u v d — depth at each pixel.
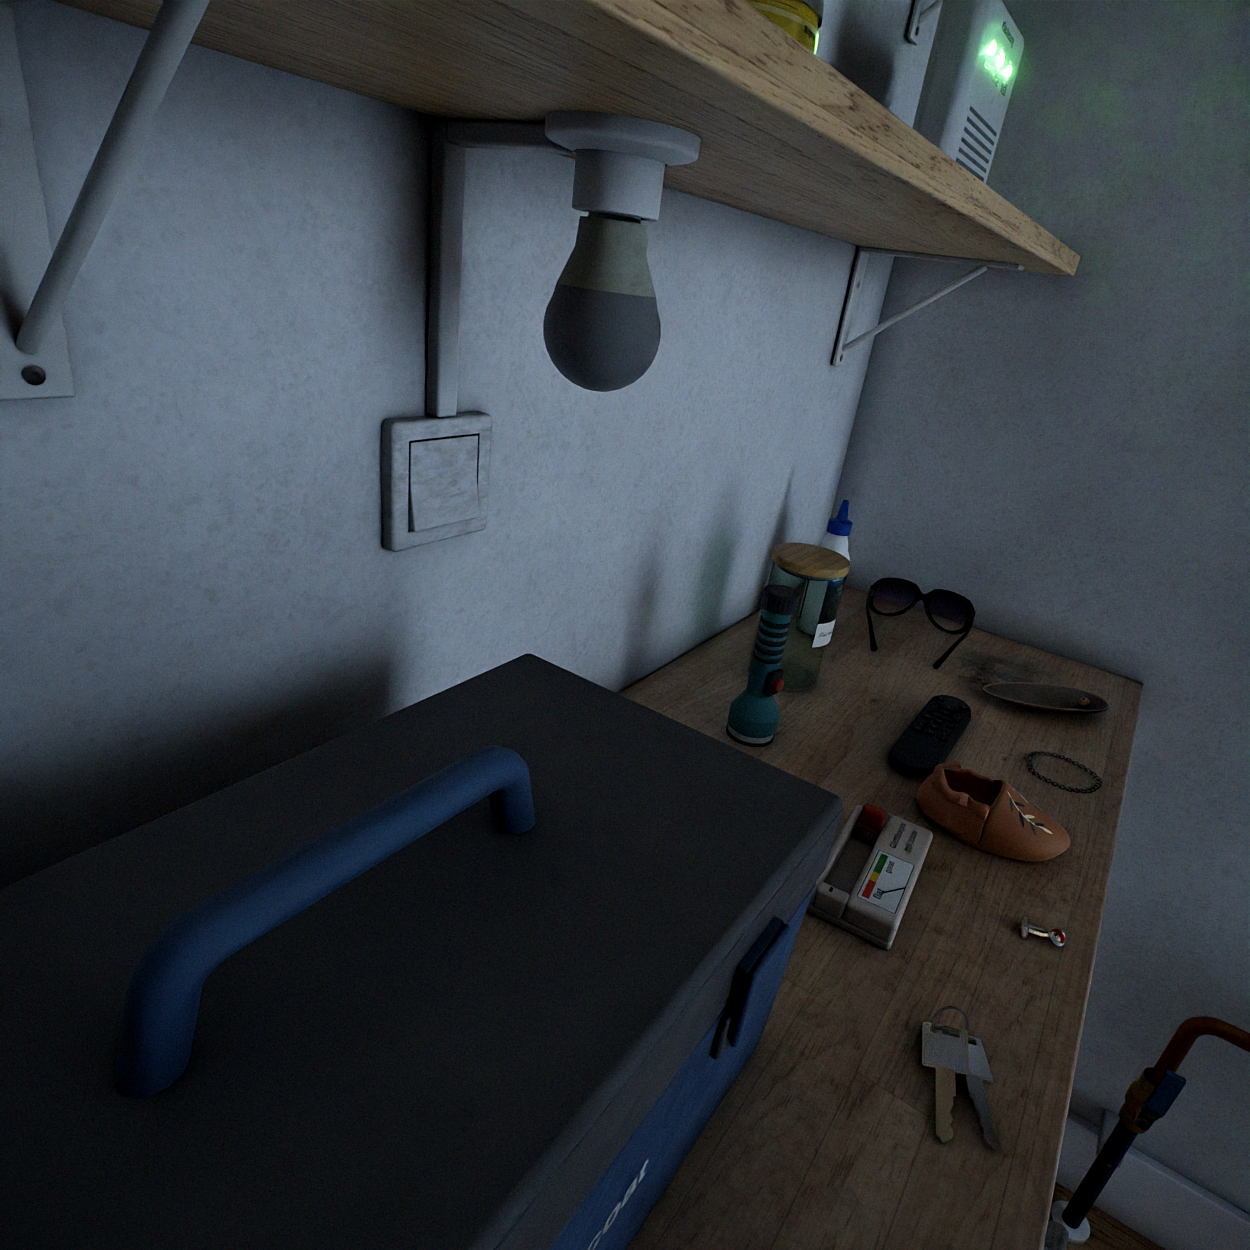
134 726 0.392
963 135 0.697
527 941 0.279
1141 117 0.852
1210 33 0.804
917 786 0.716
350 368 0.423
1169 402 0.909
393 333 0.438
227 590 0.409
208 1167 0.200
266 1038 0.233
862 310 1.001
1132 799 1.052
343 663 0.491
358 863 0.251
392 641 0.519
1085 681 0.982
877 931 0.526
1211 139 0.826
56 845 0.380
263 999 0.245
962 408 1.034
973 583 1.089
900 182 0.401
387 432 0.451
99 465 0.339
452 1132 0.216
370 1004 0.248
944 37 0.662
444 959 0.267
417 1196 0.200
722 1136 0.399
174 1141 0.204
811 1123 0.412
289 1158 0.204
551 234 0.511
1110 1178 1.206
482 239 0.467
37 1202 0.188
